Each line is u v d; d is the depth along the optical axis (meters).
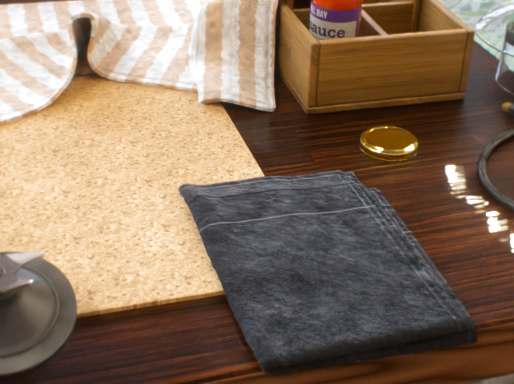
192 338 0.625
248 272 0.666
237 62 0.948
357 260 0.690
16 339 0.590
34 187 0.766
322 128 0.877
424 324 0.631
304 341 0.613
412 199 0.780
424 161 0.833
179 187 0.765
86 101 0.896
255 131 0.867
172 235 0.717
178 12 1.091
